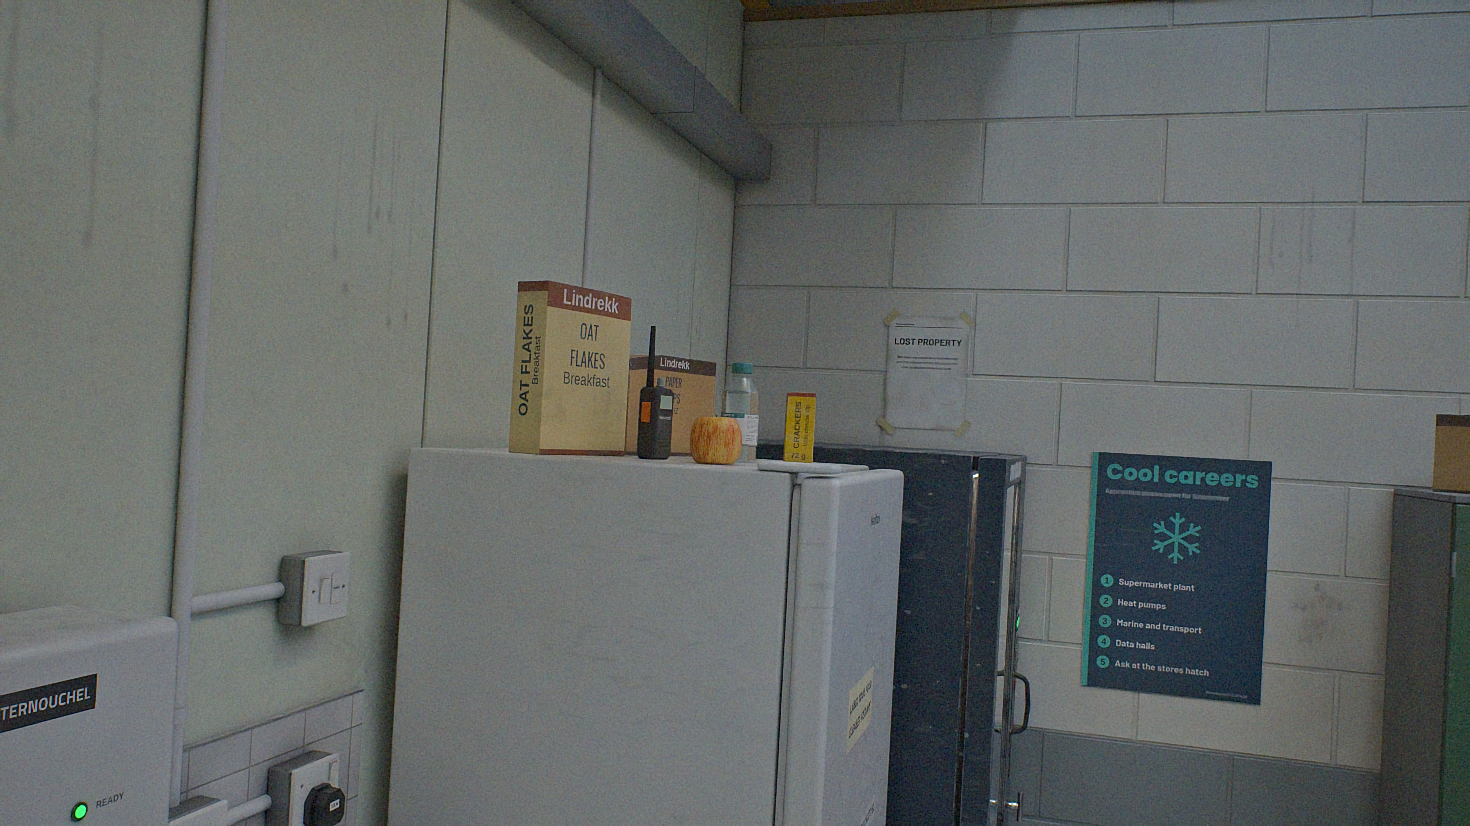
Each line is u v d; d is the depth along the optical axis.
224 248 1.293
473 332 1.833
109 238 1.140
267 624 1.395
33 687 0.904
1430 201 2.663
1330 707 2.694
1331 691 2.694
